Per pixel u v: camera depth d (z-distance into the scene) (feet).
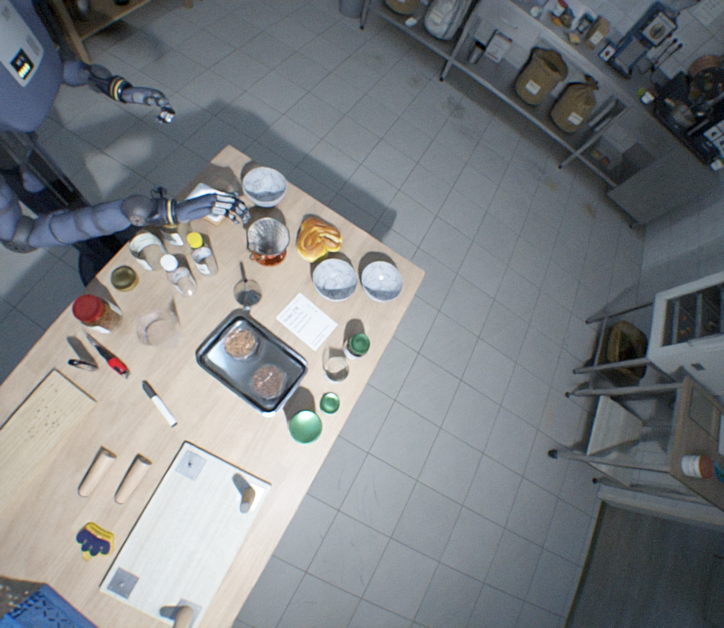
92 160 5.543
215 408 2.572
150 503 2.219
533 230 8.103
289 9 8.019
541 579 5.727
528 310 7.340
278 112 6.945
